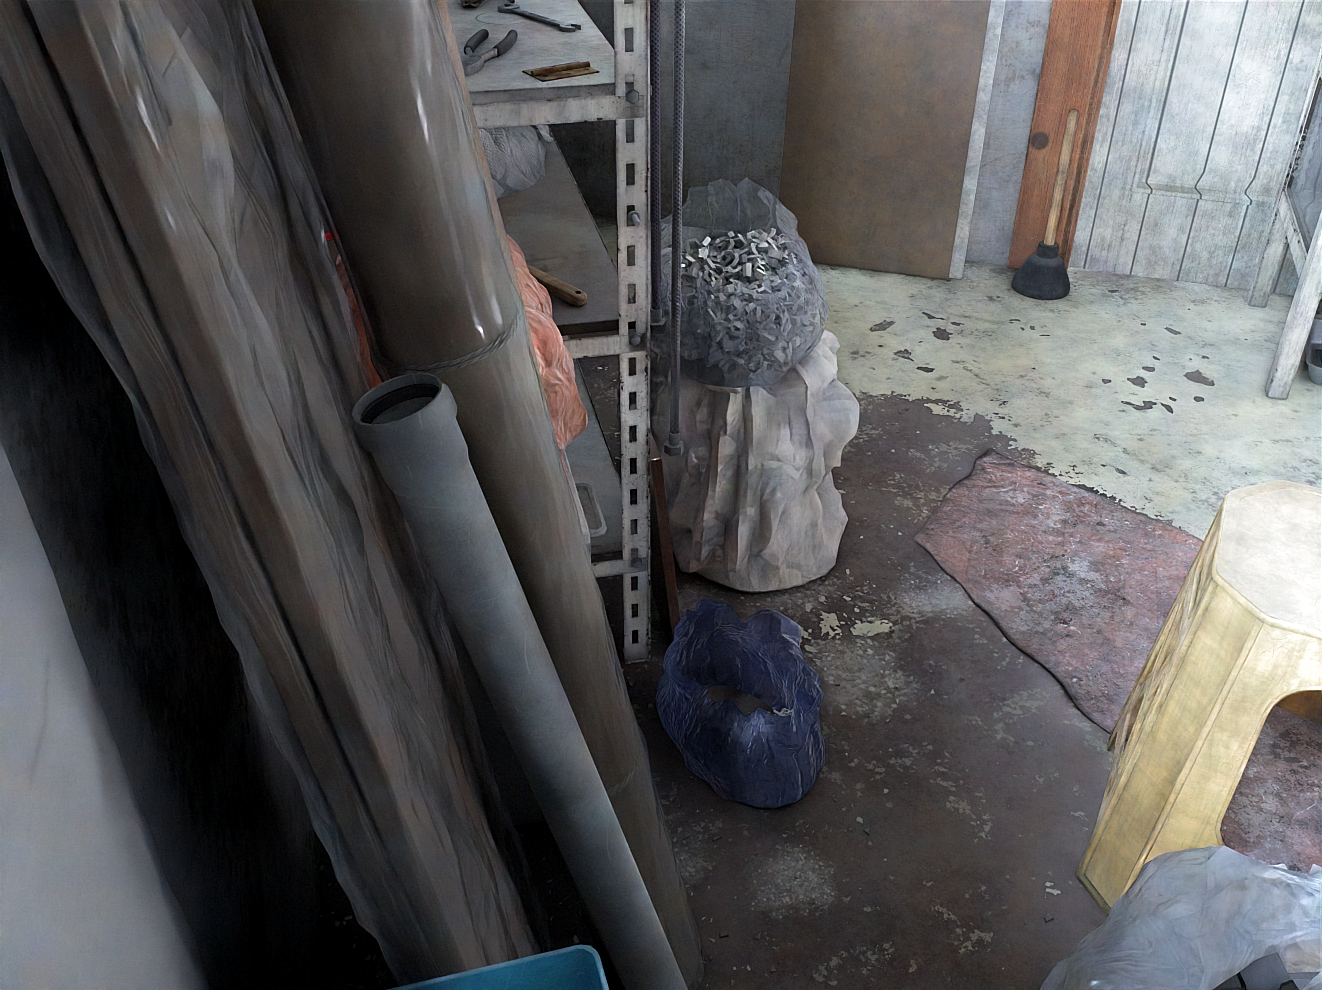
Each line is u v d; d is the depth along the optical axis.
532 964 0.719
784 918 1.443
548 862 1.510
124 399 0.795
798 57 2.831
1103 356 2.629
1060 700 1.750
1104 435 2.357
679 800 1.594
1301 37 2.581
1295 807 1.580
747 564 1.917
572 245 1.727
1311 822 1.559
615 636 1.864
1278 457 2.293
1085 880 1.476
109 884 0.612
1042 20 2.698
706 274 1.844
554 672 0.837
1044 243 2.851
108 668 0.681
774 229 1.943
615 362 2.594
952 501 2.164
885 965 1.390
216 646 1.005
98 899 0.592
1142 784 1.377
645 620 1.774
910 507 2.152
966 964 1.391
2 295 0.579
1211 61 2.660
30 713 0.530
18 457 0.574
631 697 1.753
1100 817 1.472
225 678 1.027
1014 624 1.885
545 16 1.632
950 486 2.208
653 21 1.317
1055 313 2.804
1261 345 2.676
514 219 1.808
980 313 2.803
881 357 2.621
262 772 1.154
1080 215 2.926
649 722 1.712
